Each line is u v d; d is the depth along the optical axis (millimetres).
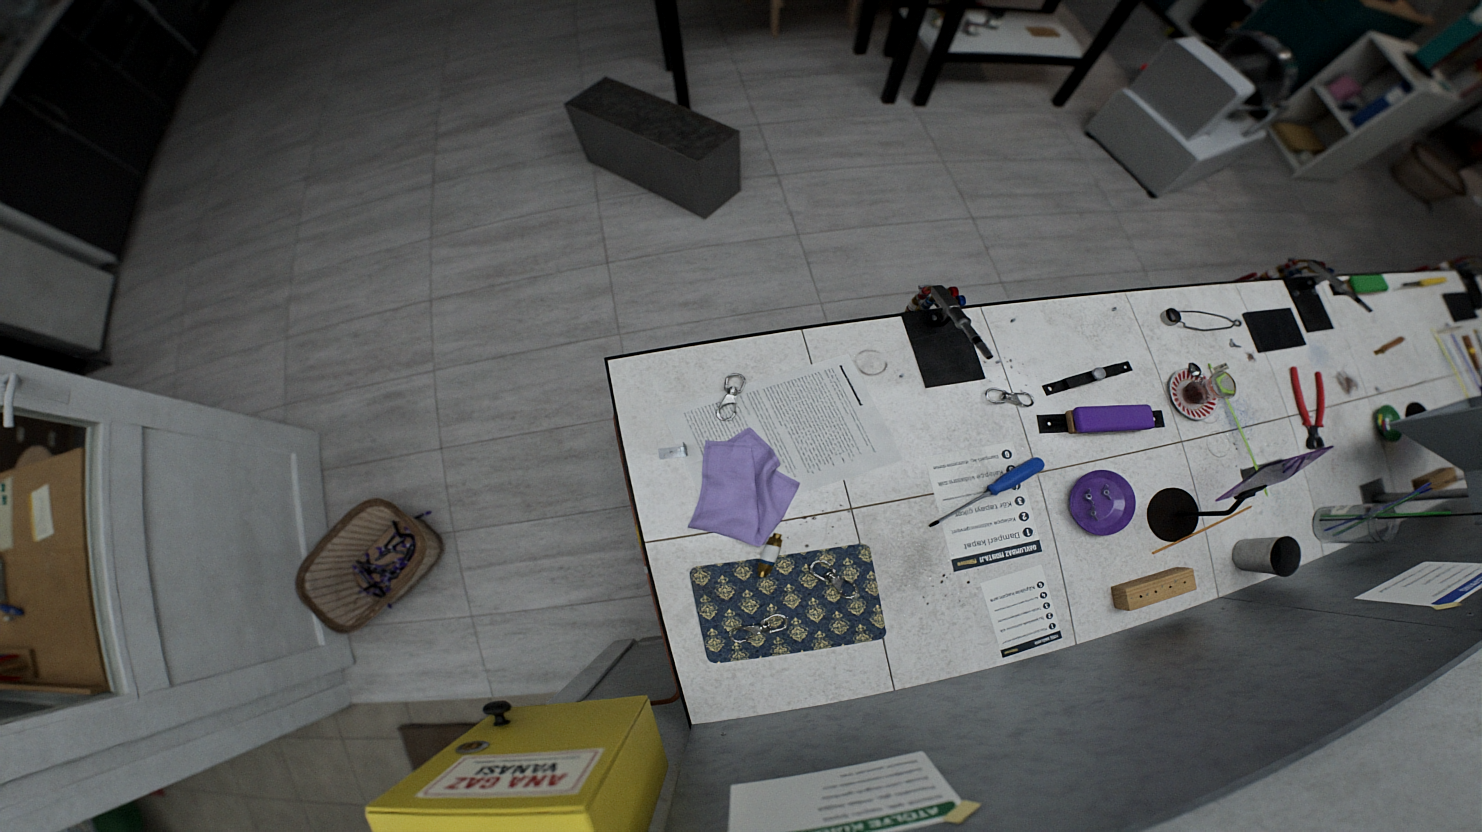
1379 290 854
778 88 1880
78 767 577
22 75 1060
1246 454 821
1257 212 1806
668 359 851
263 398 1647
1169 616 760
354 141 1863
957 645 768
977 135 1841
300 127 1896
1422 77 1103
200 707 877
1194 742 389
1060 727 508
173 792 1348
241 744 987
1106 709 517
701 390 841
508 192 1788
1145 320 867
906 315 856
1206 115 1372
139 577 844
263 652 1147
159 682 802
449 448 1613
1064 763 430
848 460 820
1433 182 1715
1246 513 801
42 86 1161
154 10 1586
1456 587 440
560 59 1929
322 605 1331
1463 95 1578
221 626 1042
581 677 1114
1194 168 1577
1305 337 867
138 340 1702
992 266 1727
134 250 1795
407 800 362
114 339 1707
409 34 2005
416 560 1325
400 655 1490
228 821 1338
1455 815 174
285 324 1700
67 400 740
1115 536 797
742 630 771
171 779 757
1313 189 1850
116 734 654
